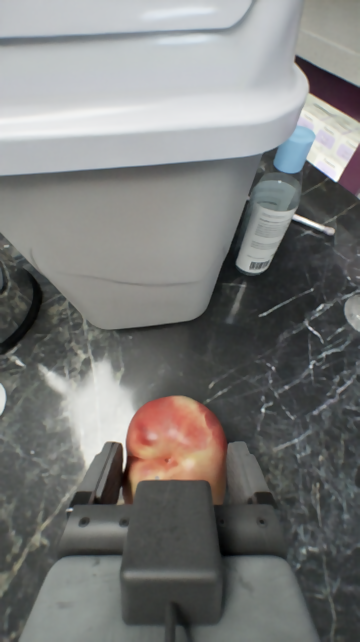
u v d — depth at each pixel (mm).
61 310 310
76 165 105
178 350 286
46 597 84
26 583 195
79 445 240
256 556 98
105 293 215
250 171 139
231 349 286
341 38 402
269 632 76
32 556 203
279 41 90
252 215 261
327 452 238
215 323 302
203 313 308
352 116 445
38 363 278
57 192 122
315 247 359
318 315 307
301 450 239
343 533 210
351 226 379
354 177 485
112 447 165
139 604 75
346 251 356
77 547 99
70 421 250
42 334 295
